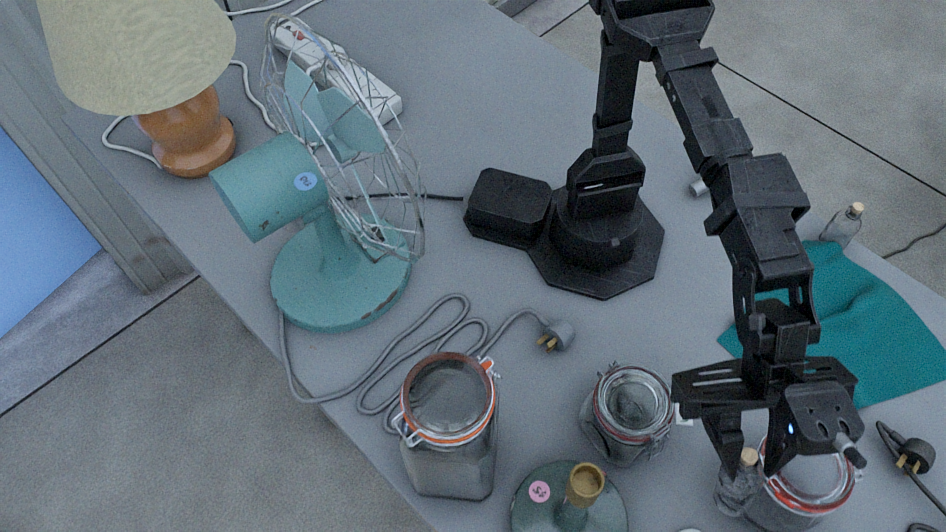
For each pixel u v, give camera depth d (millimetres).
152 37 877
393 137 1180
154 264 1848
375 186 1125
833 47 2392
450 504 859
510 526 819
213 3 972
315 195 803
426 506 858
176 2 886
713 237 1065
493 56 1284
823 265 1018
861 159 2126
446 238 1069
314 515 1586
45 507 1601
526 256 1050
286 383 1757
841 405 512
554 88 1238
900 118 2214
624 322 990
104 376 1772
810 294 566
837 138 2172
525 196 1043
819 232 1068
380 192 1118
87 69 885
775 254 549
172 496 1611
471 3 1364
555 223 1009
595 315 996
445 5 1362
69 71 899
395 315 999
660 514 850
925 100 2255
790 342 554
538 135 1180
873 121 2208
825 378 600
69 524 1581
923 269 1916
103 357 1800
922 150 2143
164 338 1828
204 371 1777
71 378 1770
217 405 1728
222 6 1514
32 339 1830
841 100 2258
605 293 1004
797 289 582
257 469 1643
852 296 1006
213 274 1039
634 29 659
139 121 1038
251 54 1293
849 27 2445
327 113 785
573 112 1207
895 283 1019
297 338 982
